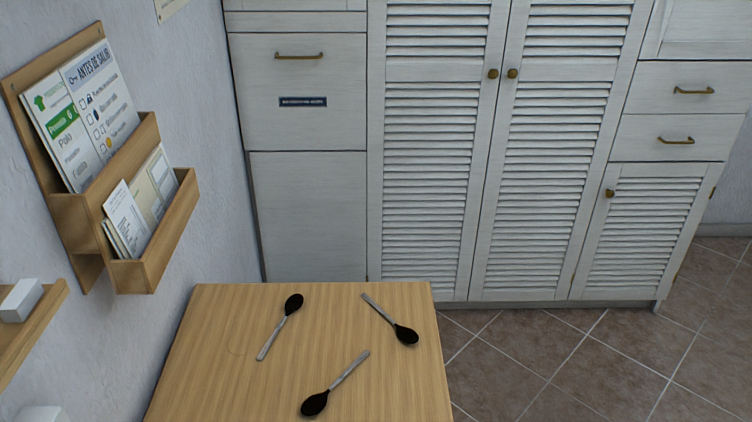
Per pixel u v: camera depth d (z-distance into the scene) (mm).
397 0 1467
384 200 1850
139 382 912
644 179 1814
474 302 2187
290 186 1798
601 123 1688
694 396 1852
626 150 1743
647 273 2052
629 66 1583
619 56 1567
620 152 1747
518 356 1997
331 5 1467
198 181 1251
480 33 1521
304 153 1728
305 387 948
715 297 2275
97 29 762
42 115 614
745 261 2482
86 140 697
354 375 971
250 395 933
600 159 1760
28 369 609
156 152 848
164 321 1030
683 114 1676
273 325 1074
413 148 1738
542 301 2192
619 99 1641
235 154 1624
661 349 2030
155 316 985
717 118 1685
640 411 1800
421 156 1755
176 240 823
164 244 773
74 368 706
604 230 1938
